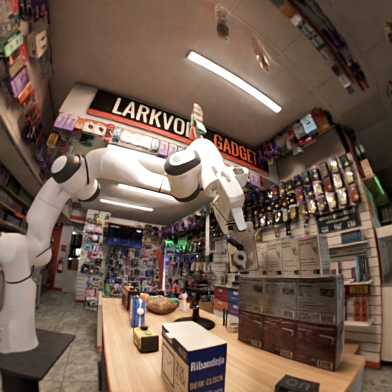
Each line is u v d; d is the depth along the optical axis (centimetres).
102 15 91.3
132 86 162.3
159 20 101.0
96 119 149.9
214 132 219.7
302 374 29.0
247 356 42.4
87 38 107.2
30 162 159.3
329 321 32.4
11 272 38.2
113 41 114.1
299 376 28.5
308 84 143.5
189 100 181.9
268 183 264.6
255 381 29.7
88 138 148.3
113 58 129.8
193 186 54.1
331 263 170.2
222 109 192.1
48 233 52.3
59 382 91.0
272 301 48.7
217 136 220.1
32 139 133.0
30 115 115.7
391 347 86.5
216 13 76.5
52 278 427.4
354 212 157.1
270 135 227.0
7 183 173.4
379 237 130.5
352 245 152.9
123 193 325.0
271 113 189.9
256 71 141.4
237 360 40.5
